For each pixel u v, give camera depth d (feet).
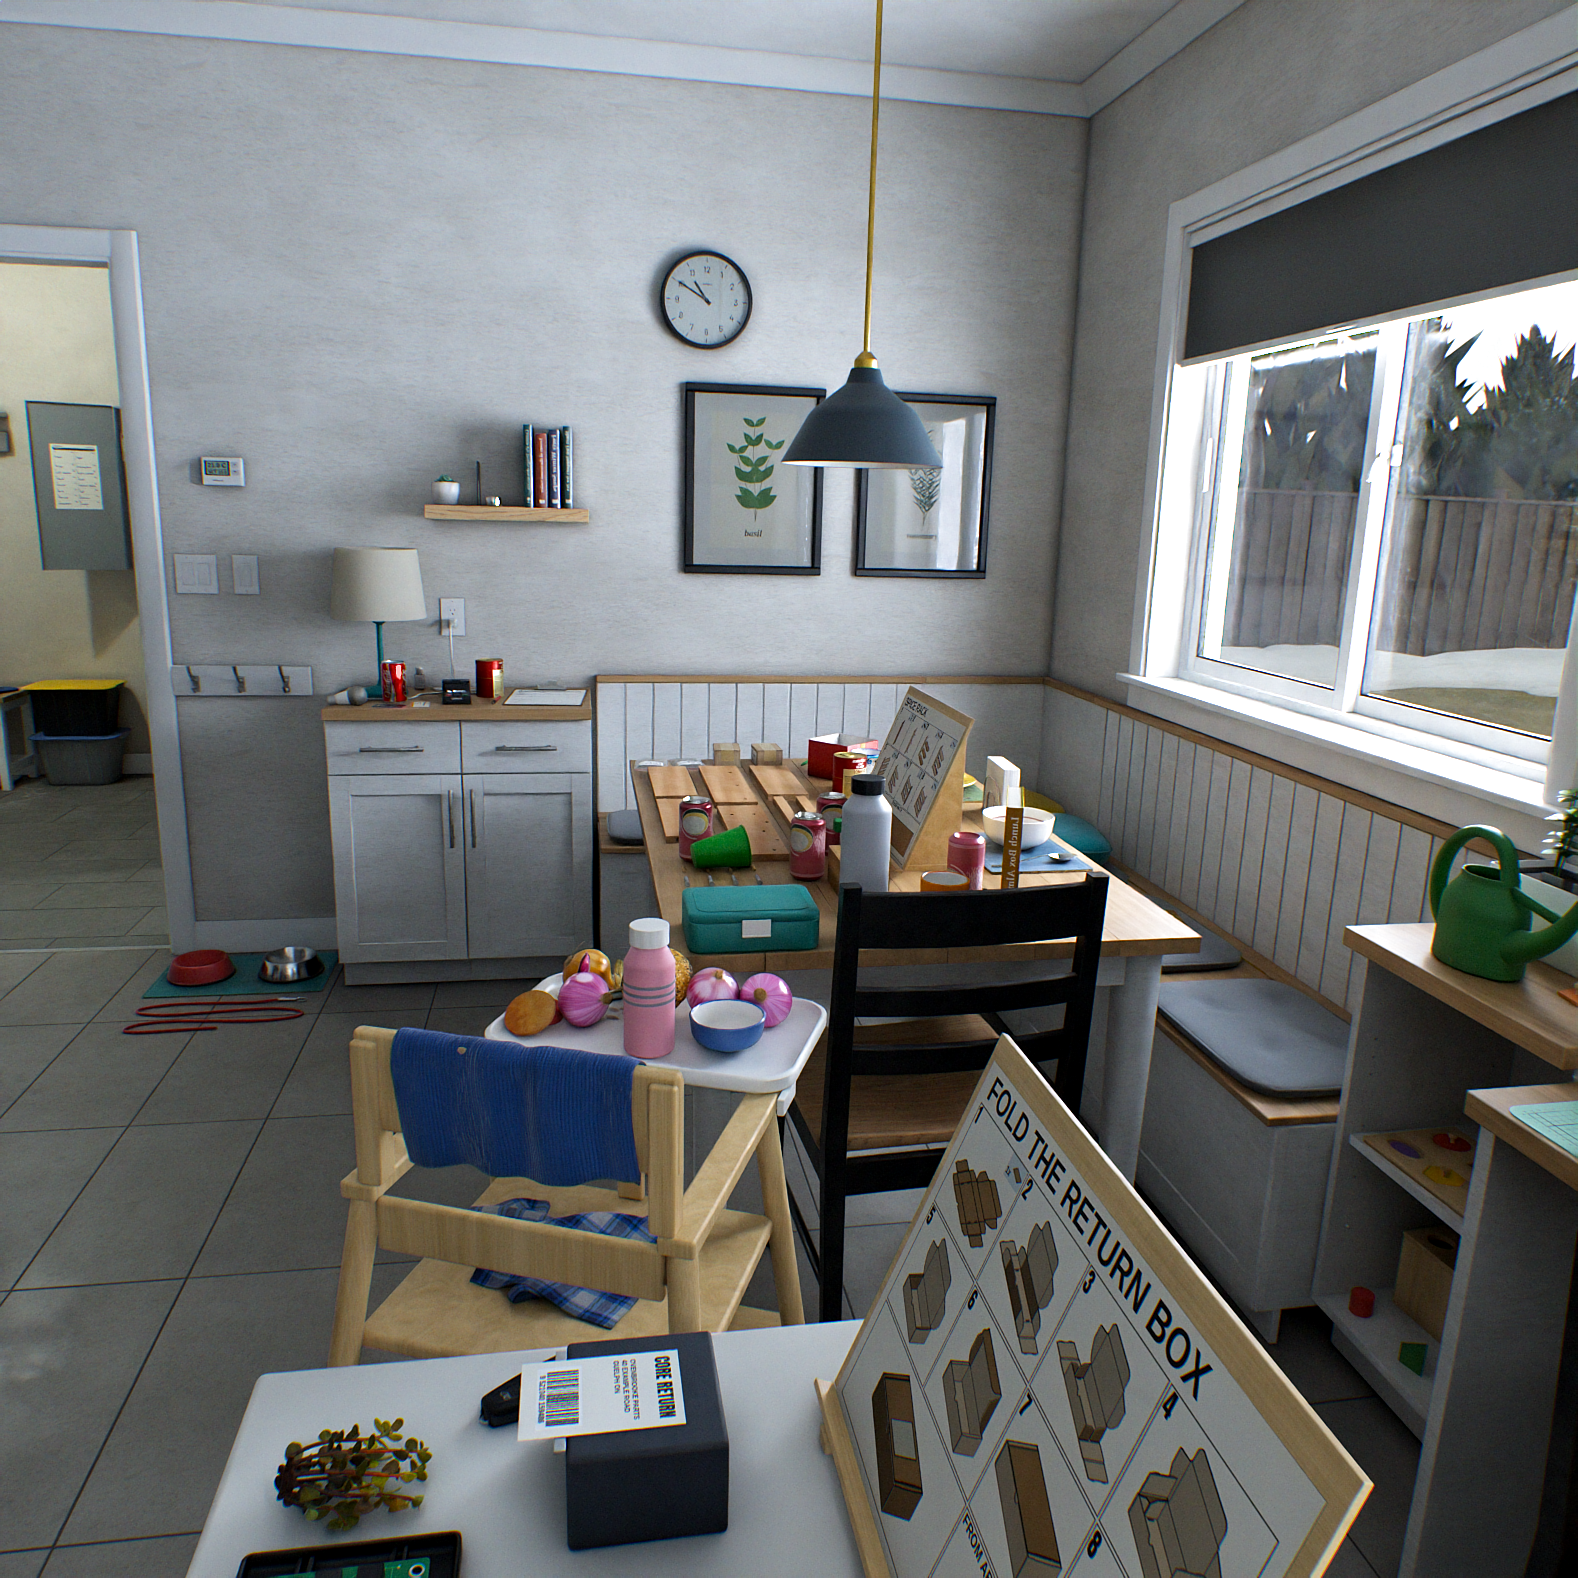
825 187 11.899
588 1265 3.922
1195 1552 1.814
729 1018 5.250
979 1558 2.292
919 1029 7.634
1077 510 12.660
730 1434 2.997
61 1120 9.074
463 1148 3.929
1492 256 6.930
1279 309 9.071
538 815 11.506
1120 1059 6.892
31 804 18.175
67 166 10.697
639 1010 4.942
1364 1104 6.594
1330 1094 6.881
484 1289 4.440
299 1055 10.283
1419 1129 6.678
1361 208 8.084
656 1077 3.710
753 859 7.780
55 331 18.686
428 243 11.374
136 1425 6.114
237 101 10.822
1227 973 8.774
